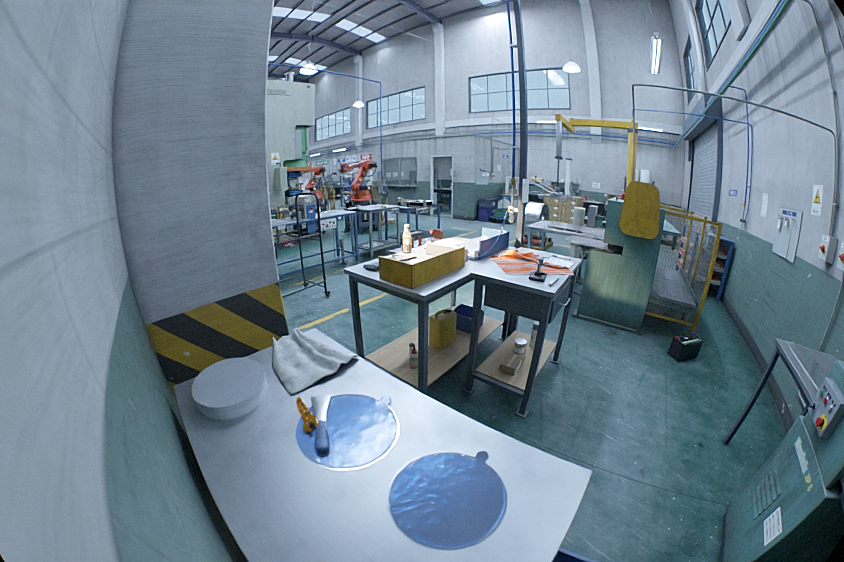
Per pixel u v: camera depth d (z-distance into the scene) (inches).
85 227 11.28
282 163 233.13
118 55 17.12
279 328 48.66
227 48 29.09
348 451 22.75
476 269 67.35
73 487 2.73
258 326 45.33
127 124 22.29
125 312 19.79
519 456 21.74
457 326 95.42
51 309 5.33
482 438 24.21
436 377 72.50
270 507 16.25
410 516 16.81
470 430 25.29
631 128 130.89
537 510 16.32
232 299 40.90
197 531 10.42
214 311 38.75
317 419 25.81
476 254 78.79
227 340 41.13
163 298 31.94
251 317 44.05
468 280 69.97
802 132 30.63
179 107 27.33
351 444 23.55
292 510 16.40
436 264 63.93
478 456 22.08
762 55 40.65
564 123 138.94
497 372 73.38
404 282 60.42
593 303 109.58
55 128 5.54
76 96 7.46
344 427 25.53
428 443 23.97
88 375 7.33
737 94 81.28
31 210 4.20
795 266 43.76
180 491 12.60
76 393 5.57
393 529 15.78
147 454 10.65
